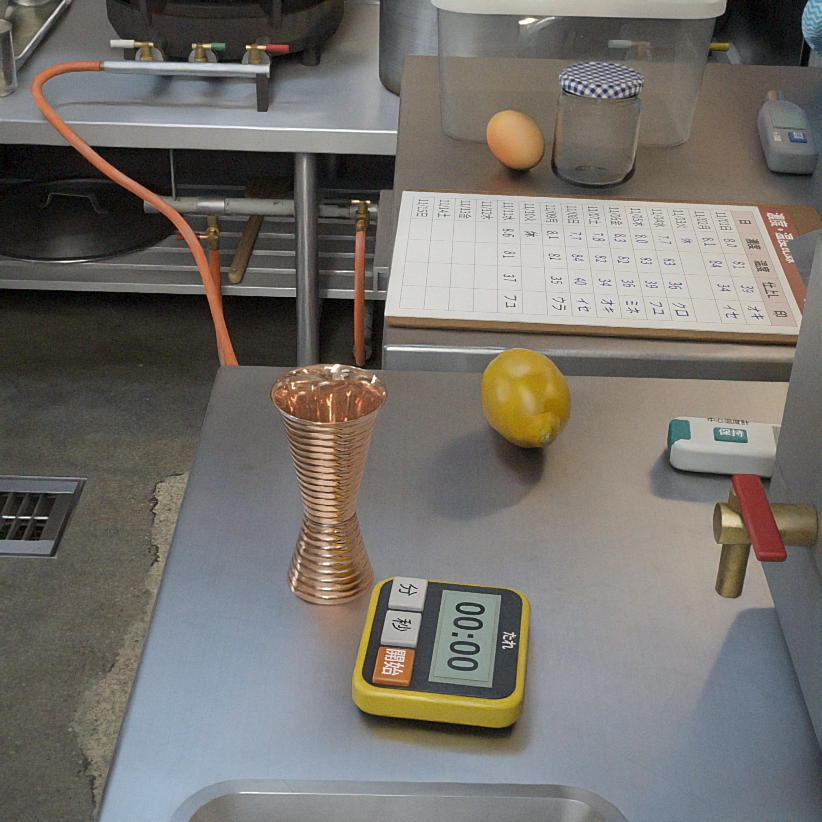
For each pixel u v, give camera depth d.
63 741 1.678
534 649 0.636
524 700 0.607
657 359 0.879
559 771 0.572
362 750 0.579
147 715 0.594
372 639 0.614
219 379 0.838
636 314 0.915
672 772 0.573
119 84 2.268
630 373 0.885
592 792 0.523
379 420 0.802
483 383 0.779
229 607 0.656
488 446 0.781
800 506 0.582
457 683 0.590
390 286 0.942
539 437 0.751
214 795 0.517
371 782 0.524
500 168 1.141
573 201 1.076
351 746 0.581
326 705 0.602
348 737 0.586
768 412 0.820
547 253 0.993
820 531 0.573
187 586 0.669
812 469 0.587
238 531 0.708
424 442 0.783
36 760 1.650
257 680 0.614
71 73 2.310
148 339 2.542
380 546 0.700
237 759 0.573
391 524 0.716
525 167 1.123
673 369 0.883
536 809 0.522
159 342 2.533
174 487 2.141
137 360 2.475
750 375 0.884
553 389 0.758
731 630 0.651
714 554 0.701
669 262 0.985
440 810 0.522
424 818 0.523
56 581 1.938
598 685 0.617
